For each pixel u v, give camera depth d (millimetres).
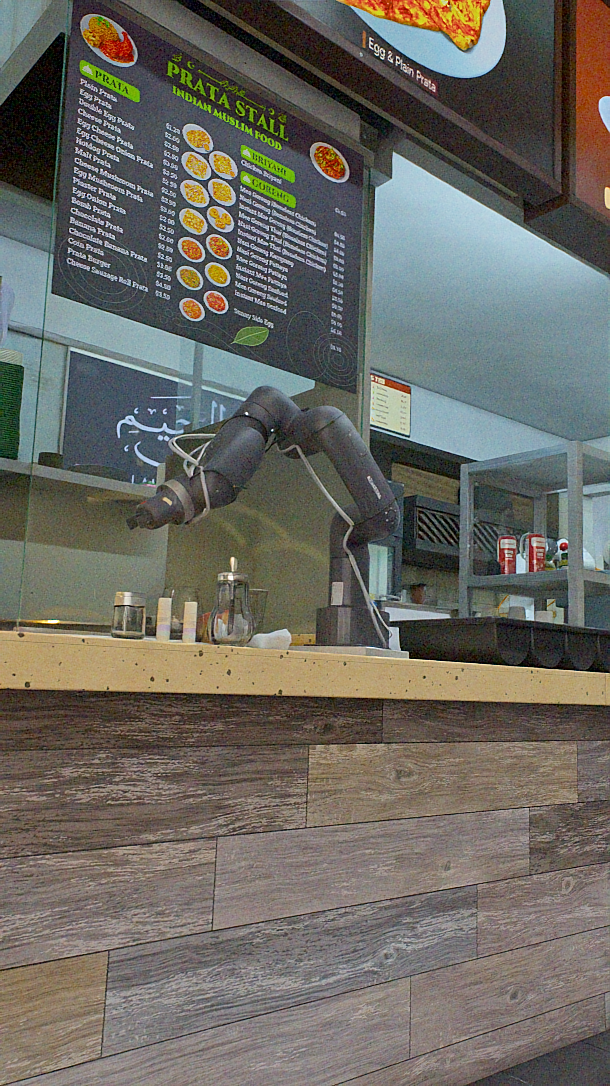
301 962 1597
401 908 1770
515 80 2268
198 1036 1449
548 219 2476
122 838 1393
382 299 3846
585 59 2510
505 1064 1926
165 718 1462
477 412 5254
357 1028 1668
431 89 2042
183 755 1478
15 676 1164
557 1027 2053
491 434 5323
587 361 4474
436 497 5446
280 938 1572
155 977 1409
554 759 2147
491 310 3917
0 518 3320
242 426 1583
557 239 2582
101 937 1357
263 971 1543
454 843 1888
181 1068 1425
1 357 3100
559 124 2374
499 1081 1867
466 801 1926
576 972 2120
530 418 5427
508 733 2042
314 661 1499
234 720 1551
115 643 1261
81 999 1328
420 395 4936
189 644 1342
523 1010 1982
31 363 3481
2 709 1290
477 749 1966
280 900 1580
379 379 4713
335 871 1668
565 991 2086
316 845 1644
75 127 1616
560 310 3894
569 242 2597
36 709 1322
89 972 1340
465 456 5143
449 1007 1831
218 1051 1471
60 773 1338
